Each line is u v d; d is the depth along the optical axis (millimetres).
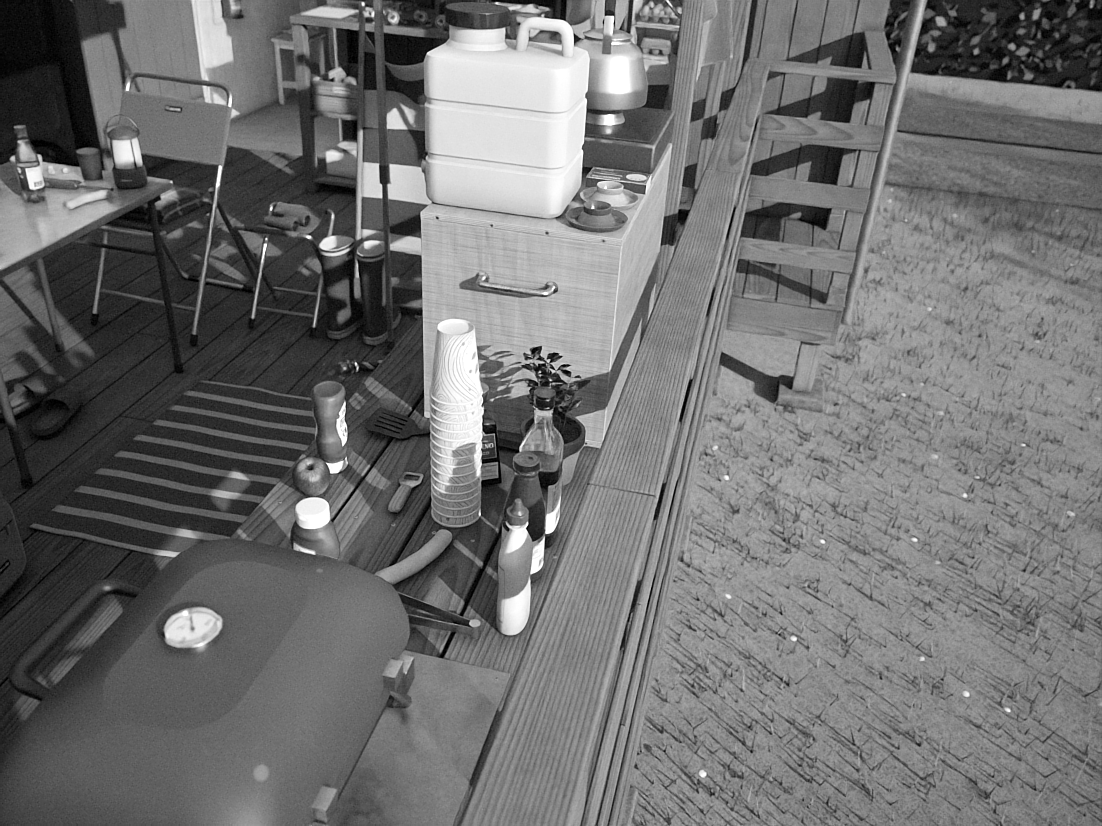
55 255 4373
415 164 3846
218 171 3634
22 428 3170
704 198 2425
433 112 1551
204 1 5836
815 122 3984
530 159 1550
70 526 2751
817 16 4789
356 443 1723
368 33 5366
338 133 6269
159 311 3949
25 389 3318
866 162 4023
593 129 1824
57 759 817
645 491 1336
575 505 1600
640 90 1817
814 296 4433
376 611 1013
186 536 2742
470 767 1145
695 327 1788
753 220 5269
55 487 2910
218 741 831
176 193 3626
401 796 1106
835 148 5078
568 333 1650
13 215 2884
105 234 3768
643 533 1256
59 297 4011
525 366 1591
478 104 1527
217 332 3819
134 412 3288
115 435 3164
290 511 1546
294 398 3413
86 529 2744
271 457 3098
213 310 3983
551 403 1385
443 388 1409
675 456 1778
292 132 6233
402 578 1407
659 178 1916
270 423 3270
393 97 3718
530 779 923
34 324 3794
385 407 1833
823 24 4818
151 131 3694
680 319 1814
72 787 811
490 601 1393
